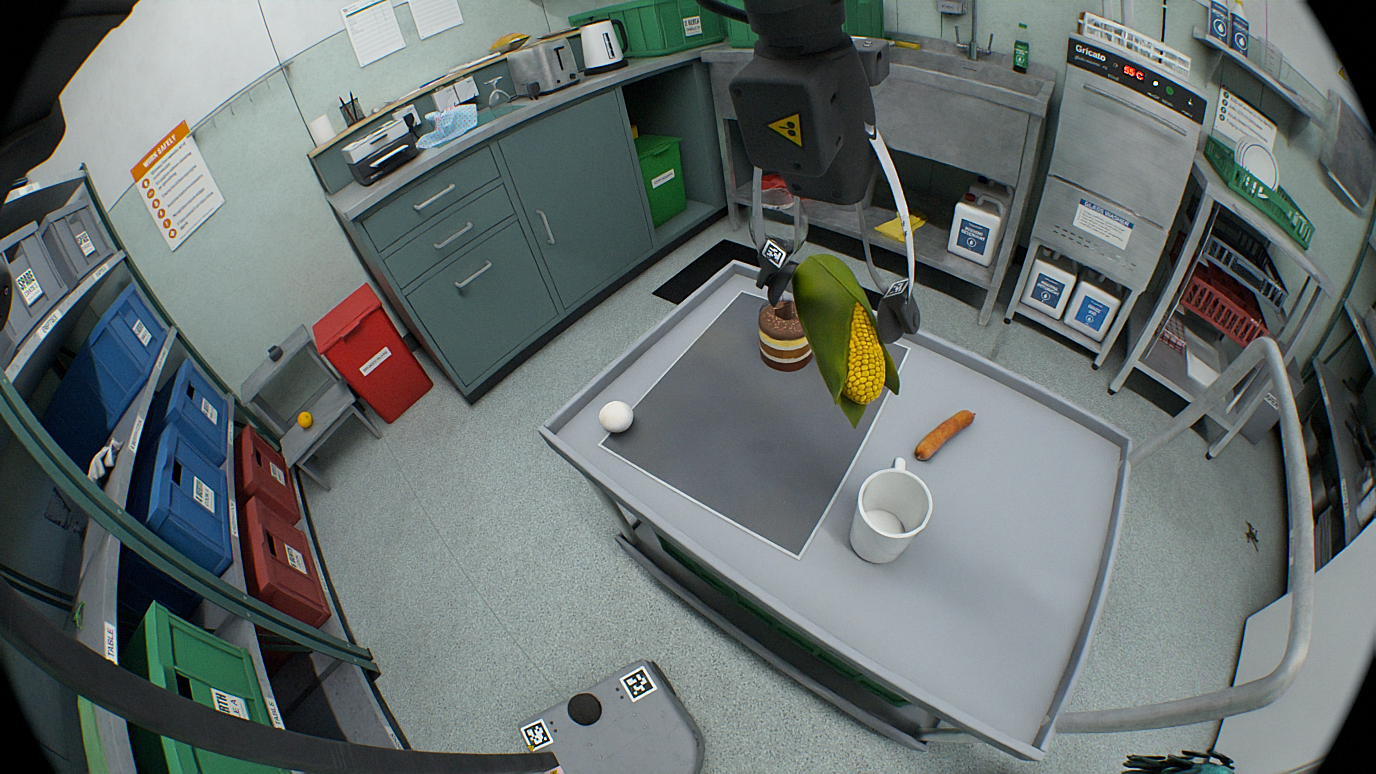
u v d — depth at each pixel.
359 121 1.209
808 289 0.354
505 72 1.450
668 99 1.816
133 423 0.535
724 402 0.678
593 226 1.660
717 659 0.974
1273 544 0.565
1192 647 0.578
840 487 0.558
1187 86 0.445
